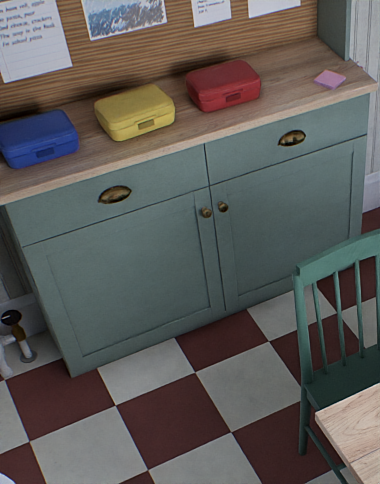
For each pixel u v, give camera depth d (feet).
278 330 9.735
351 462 5.659
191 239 8.436
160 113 7.375
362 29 9.057
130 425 8.735
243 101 7.813
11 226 7.228
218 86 7.579
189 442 8.615
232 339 9.612
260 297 9.684
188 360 9.372
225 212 8.391
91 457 8.448
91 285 8.137
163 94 7.455
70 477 8.280
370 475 5.583
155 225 8.036
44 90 7.508
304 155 8.430
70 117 7.575
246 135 7.823
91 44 7.441
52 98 7.606
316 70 8.287
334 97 7.995
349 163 8.919
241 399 9.022
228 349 9.506
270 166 8.281
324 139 8.422
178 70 8.120
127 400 8.961
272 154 8.177
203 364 9.340
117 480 8.275
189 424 8.770
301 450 8.460
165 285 8.706
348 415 5.919
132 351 9.369
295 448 8.611
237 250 8.930
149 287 8.597
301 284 6.517
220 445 8.603
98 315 8.482
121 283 8.339
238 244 8.871
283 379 9.234
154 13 7.557
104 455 8.470
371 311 10.000
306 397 7.527
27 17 6.961
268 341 9.614
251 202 8.528
